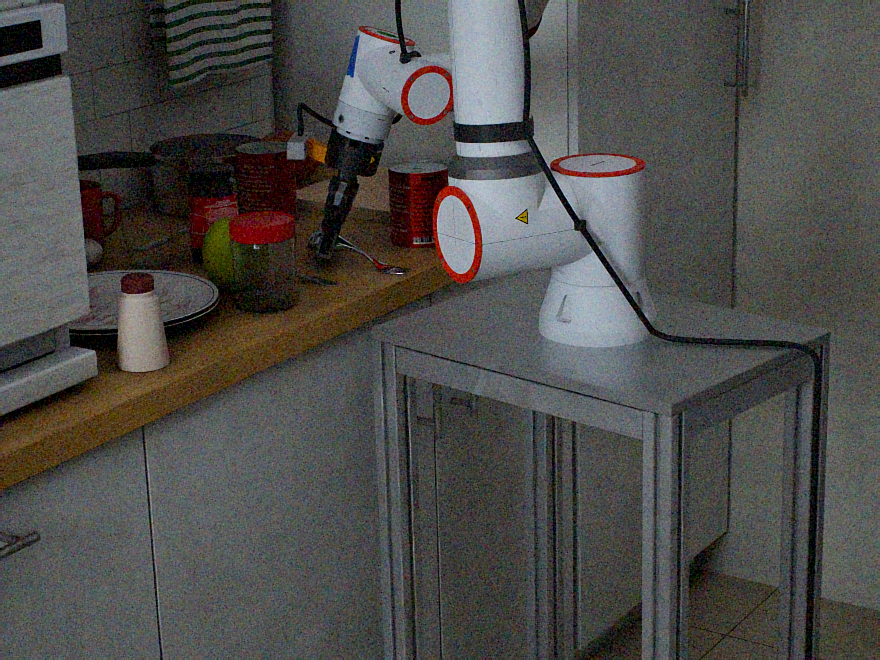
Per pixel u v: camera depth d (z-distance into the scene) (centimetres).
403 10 309.1
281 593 249.2
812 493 235.1
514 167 222.6
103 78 291.9
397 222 273.3
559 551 277.1
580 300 233.6
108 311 243.3
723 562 375.8
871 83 332.2
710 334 237.1
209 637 237.7
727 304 355.1
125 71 295.8
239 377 231.4
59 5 205.5
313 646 257.2
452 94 249.9
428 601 280.6
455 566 285.7
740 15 342.2
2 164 201.8
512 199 223.3
